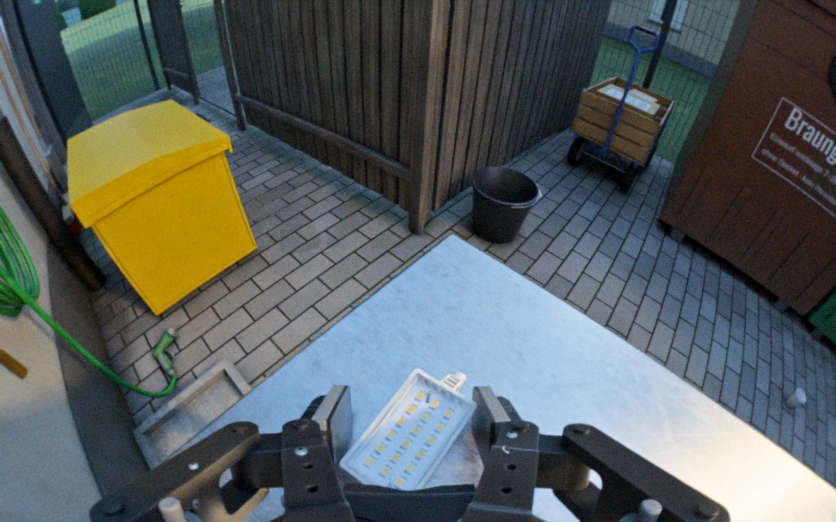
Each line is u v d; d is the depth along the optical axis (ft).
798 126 2.858
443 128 4.083
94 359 2.001
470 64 3.730
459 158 4.797
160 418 2.684
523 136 6.169
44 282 2.453
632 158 5.581
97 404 2.226
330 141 5.142
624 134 5.407
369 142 4.711
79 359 2.391
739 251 4.518
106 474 1.630
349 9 3.444
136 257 3.060
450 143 4.394
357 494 0.220
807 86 2.466
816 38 1.997
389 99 3.976
